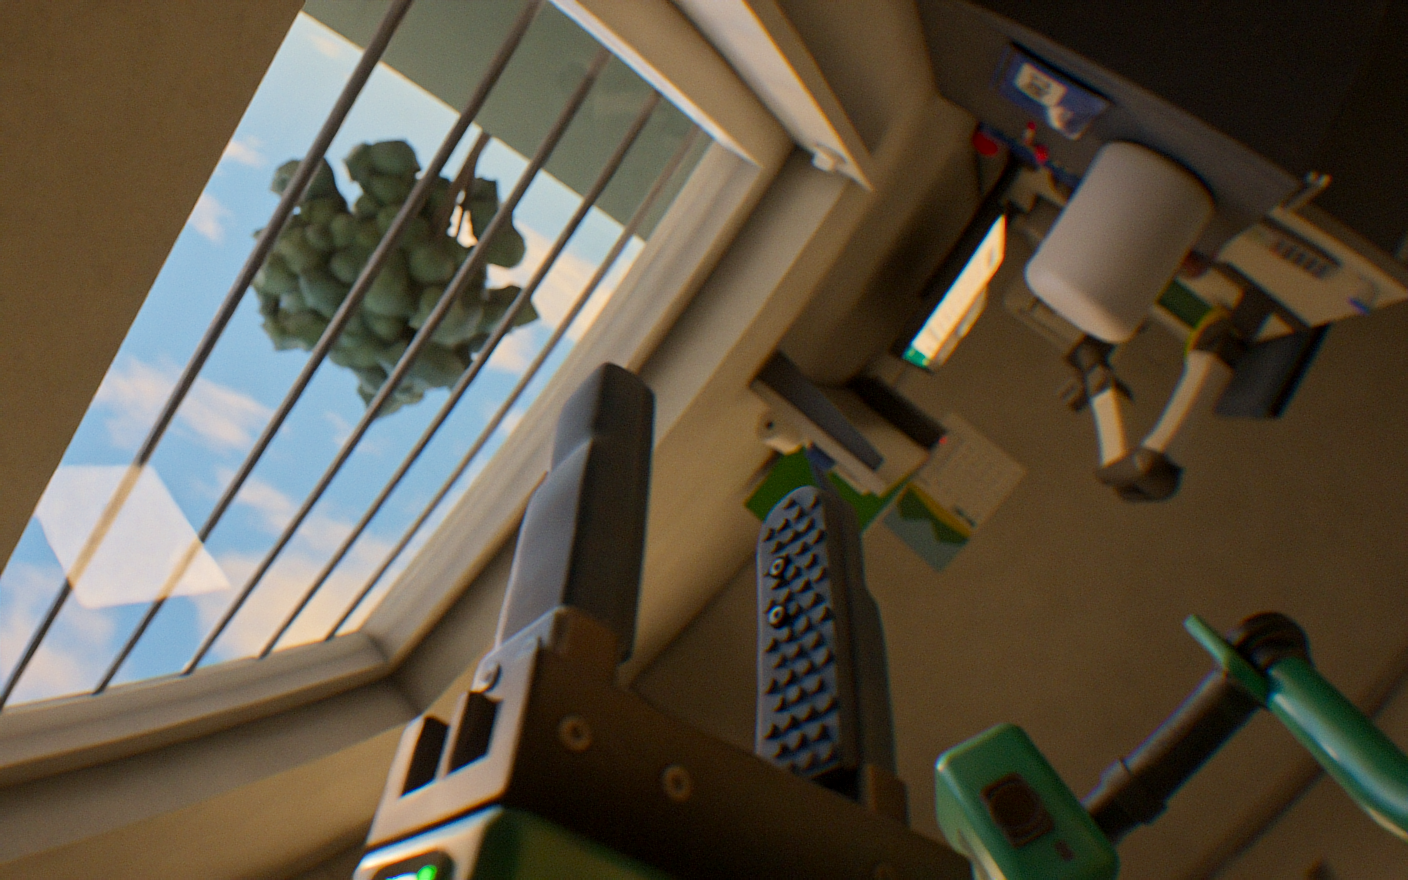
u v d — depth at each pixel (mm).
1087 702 1943
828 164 927
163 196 425
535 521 131
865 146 989
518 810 76
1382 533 1371
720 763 85
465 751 94
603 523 116
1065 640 2040
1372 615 1345
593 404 139
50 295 423
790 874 77
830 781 101
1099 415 1232
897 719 2379
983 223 1268
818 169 1054
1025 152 1184
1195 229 640
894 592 2485
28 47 342
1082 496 2092
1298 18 478
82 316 442
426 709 1374
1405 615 1267
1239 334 1009
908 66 932
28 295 415
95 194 402
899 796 94
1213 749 238
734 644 2863
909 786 2290
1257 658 229
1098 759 1871
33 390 453
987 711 2169
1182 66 560
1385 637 1300
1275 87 495
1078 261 709
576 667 90
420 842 86
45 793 947
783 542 141
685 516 1622
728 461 1557
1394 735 1101
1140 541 1930
